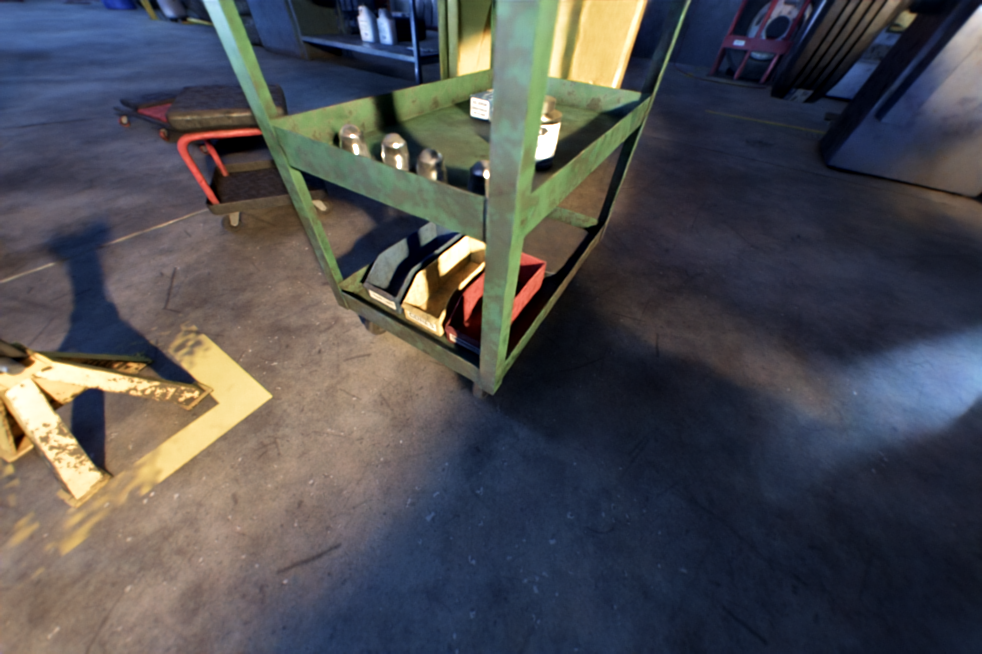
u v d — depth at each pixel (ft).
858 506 2.091
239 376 2.525
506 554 1.821
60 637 1.514
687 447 2.310
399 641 1.561
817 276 3.868
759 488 2.138
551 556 1.825
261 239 3.825
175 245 3.659
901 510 2.088
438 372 2.647
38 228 3.754
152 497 1.928
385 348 2.791
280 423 2.282
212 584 1.671
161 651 1.499
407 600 1.665
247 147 5.765
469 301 2.360
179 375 2.508
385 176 1.332
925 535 1.994
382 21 10.279
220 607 1.612
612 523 1.954
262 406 2.364
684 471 2.191
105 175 4.752
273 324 2.917
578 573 1.778
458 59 4.010
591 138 2.218
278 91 3.668
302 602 1.640
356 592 1.677
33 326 2.766
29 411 1.749
